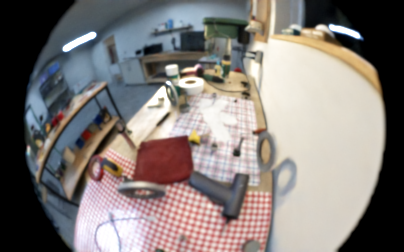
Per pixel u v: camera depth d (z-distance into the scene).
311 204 0.114
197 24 1.931
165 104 0.591
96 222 0.154
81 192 0.767
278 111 0.388
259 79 0.721
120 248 0.120
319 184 0.116
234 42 2.098
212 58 1.261
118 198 0.246
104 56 2.713
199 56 2.049
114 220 0.187
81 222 0.113
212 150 0.381
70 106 0.784
